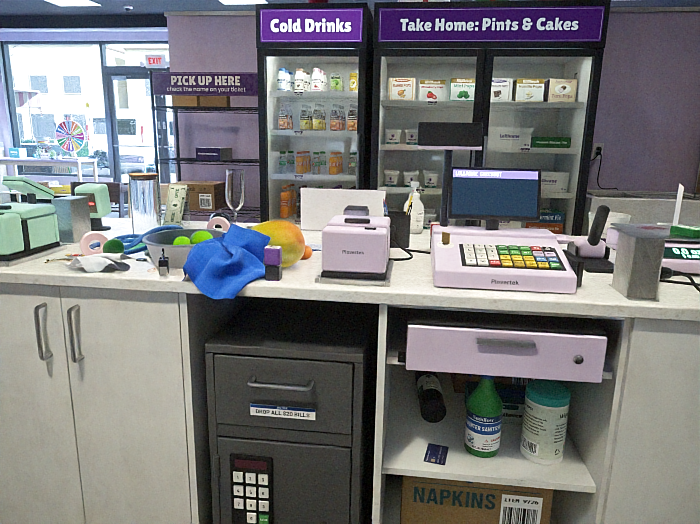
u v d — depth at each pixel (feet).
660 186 12.825
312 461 4.198
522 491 4.613
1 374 4.323
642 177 12.829
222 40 13.327
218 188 13.266
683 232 4.603
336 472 4.193
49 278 3.987
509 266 3.800
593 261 4.554
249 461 4.238
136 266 4.245
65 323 4.140
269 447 4.218
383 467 4.227
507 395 4.997
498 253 4.000
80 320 4.117
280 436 4.198
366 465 4.895
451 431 4.760
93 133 50.357
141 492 4.416
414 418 4.970
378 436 4.024
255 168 13.965
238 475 4.265
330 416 4.088
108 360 4.168
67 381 4.259
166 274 3.944
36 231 4.475
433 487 4.715
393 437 4.647
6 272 4.024
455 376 5.452
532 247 4.052
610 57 12.325
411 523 4.827
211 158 12.836
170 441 4.267
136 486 4.408
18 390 4.338
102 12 25.652
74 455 4.415
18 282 4.028
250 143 13.831
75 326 4.135
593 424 4.168
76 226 5.069
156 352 4.098
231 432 4.245
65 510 4.558
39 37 27.480
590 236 4.574
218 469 4.289
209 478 4.615
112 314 4.071
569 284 3.669
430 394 4.957
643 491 3.858
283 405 4.117
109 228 5.827
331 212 5.884
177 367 4.105
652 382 3.667
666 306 3.477
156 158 12.786
